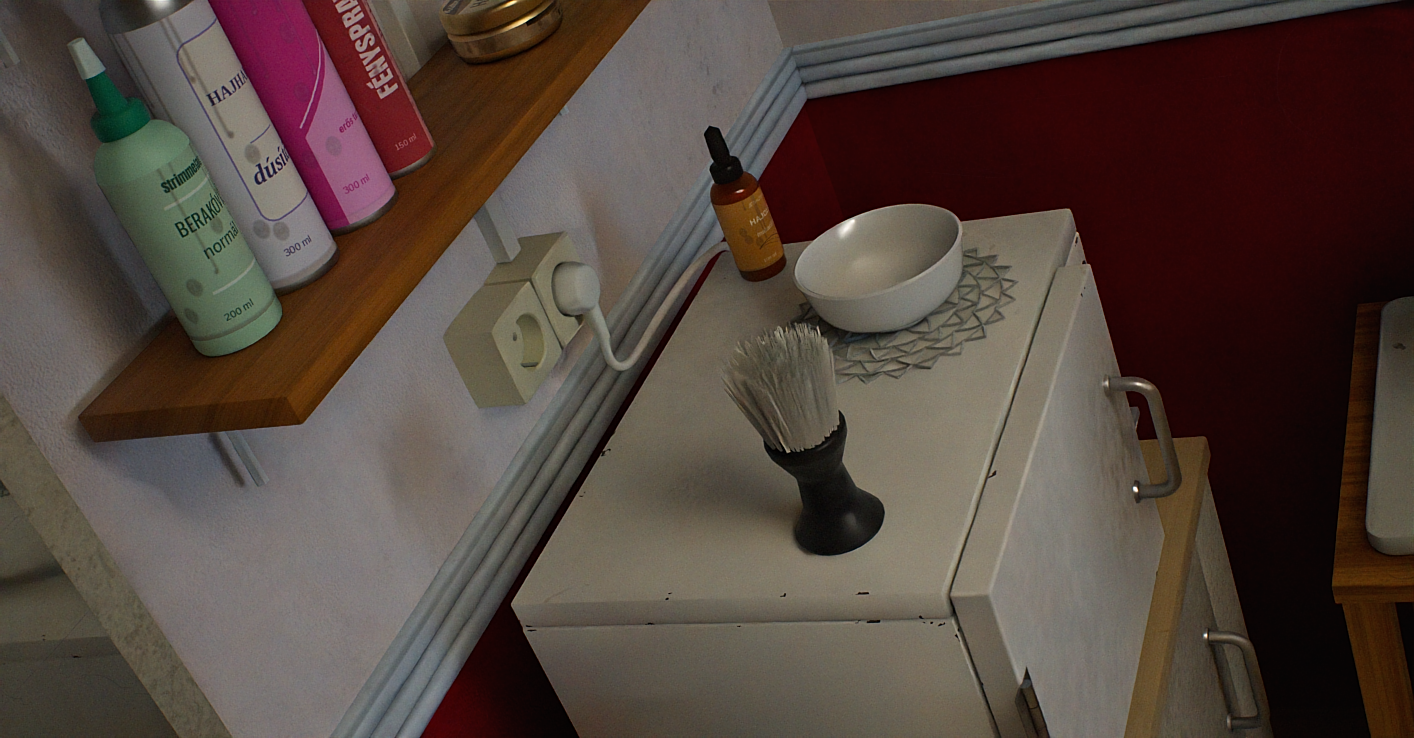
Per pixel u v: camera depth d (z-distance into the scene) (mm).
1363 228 1659
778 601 1008
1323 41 1564
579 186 1372
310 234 924
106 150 839
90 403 896
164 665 900
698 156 1558
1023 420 1074
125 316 941
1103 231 1752
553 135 1344
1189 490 1380
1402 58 1550
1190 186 1692
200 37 864
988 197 1772
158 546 947
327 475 1075
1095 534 1150
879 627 994
